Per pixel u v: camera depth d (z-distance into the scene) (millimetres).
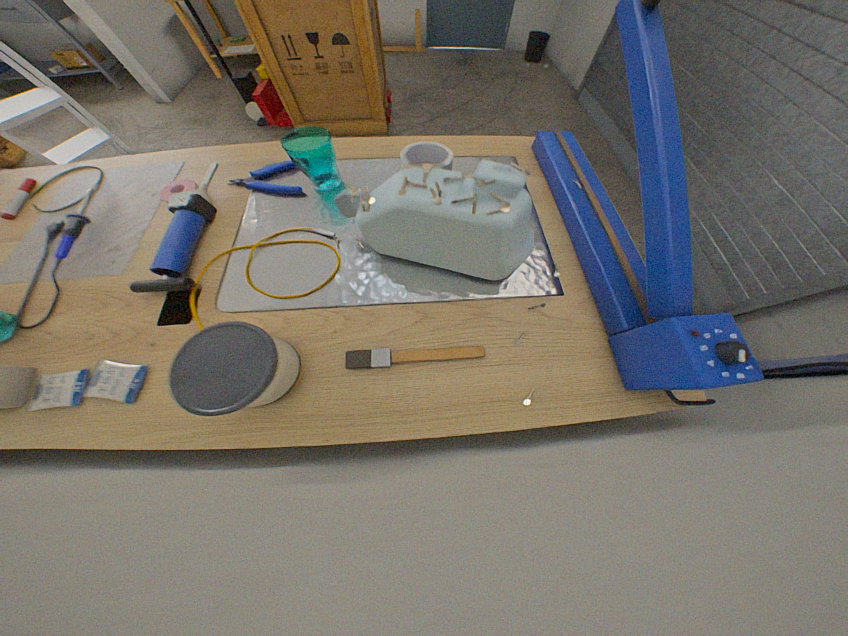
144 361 328
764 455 195
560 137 505
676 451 243
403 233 331
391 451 360
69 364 319
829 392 408
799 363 700
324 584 104
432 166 294
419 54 2643
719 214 1259
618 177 1837
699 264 1392
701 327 257
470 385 336
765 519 115
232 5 2150
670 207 281
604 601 84
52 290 366
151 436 289
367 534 147
